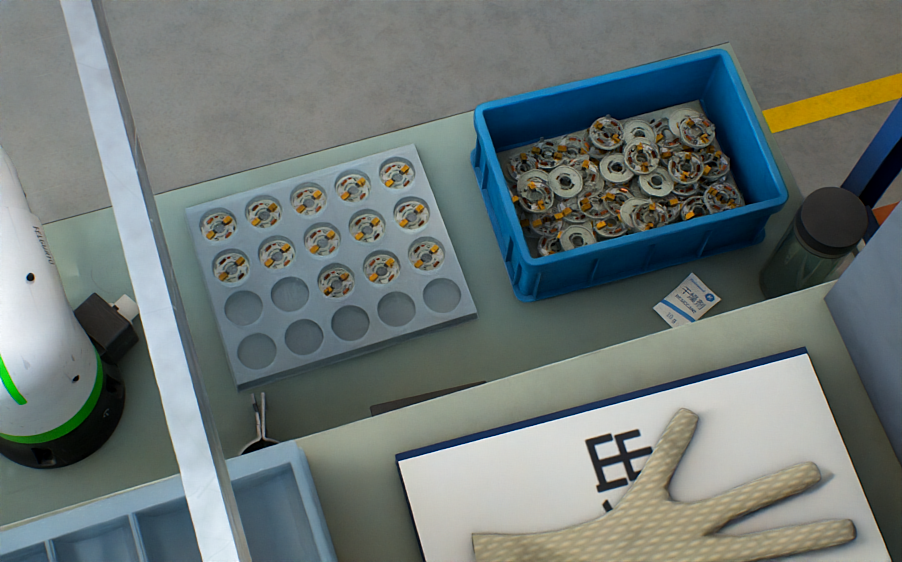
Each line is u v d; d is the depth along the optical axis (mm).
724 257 1534
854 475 789
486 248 1532
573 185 1517
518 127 1531
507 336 1492
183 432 161
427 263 1516
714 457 791
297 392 1461
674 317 1500
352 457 801
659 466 782
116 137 176
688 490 783
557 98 1492
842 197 1362
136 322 1488
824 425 800
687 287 1512
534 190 1491
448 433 808
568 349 1487
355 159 1571
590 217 1497
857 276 790
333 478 796
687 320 1498
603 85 1493
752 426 799
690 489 784
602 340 1492
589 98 1513
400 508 790
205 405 177
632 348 831
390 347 1483
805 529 769
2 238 1259
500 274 1520
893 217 726
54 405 1295
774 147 1590
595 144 1520
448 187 1560
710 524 770
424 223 1536
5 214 1276
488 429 809
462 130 1589
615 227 1498
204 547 156
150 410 1450
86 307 1420
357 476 796
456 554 766
